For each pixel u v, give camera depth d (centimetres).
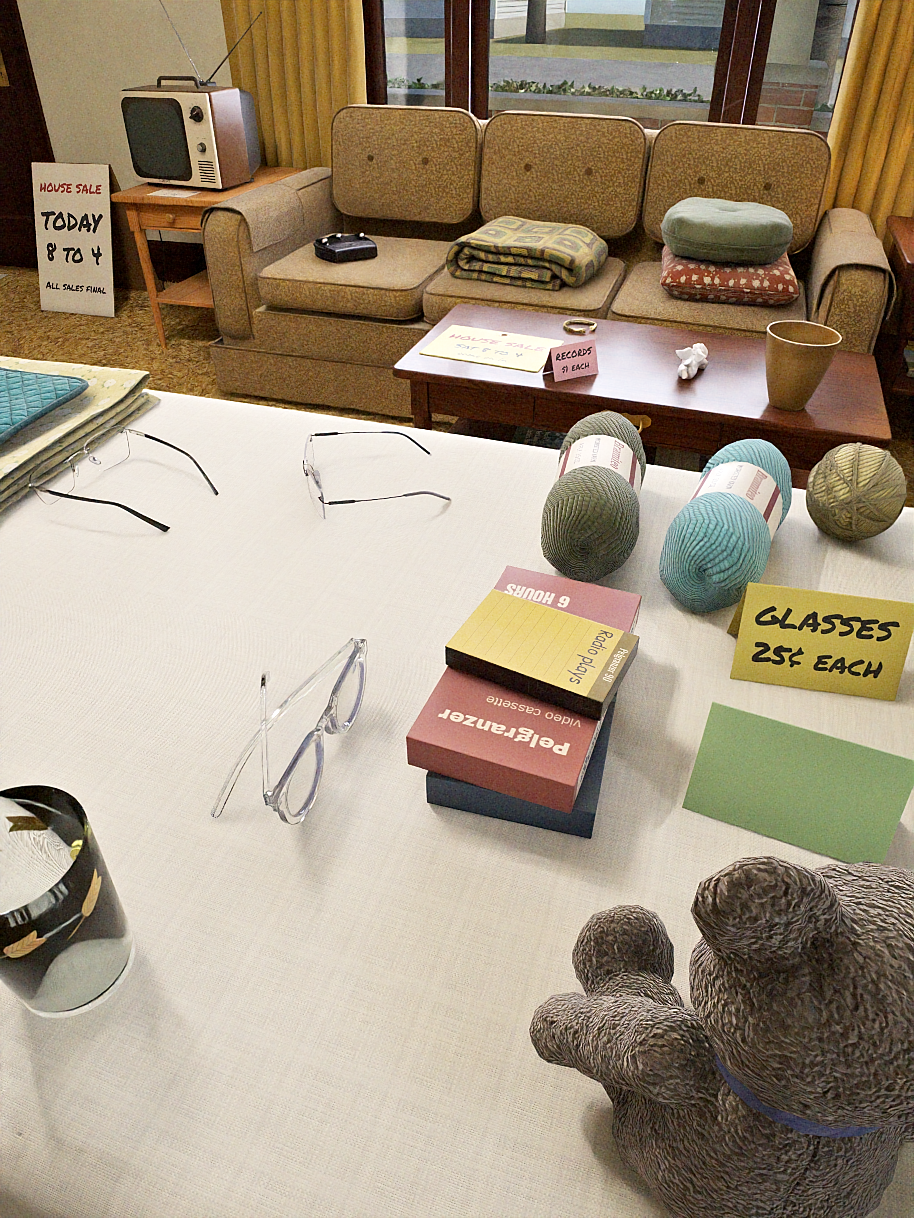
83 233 329.7
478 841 49.0
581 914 45.1
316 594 68.0
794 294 212.5
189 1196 34.2
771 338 162.5
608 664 51.0
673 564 64.4
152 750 54.5
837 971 20.5
